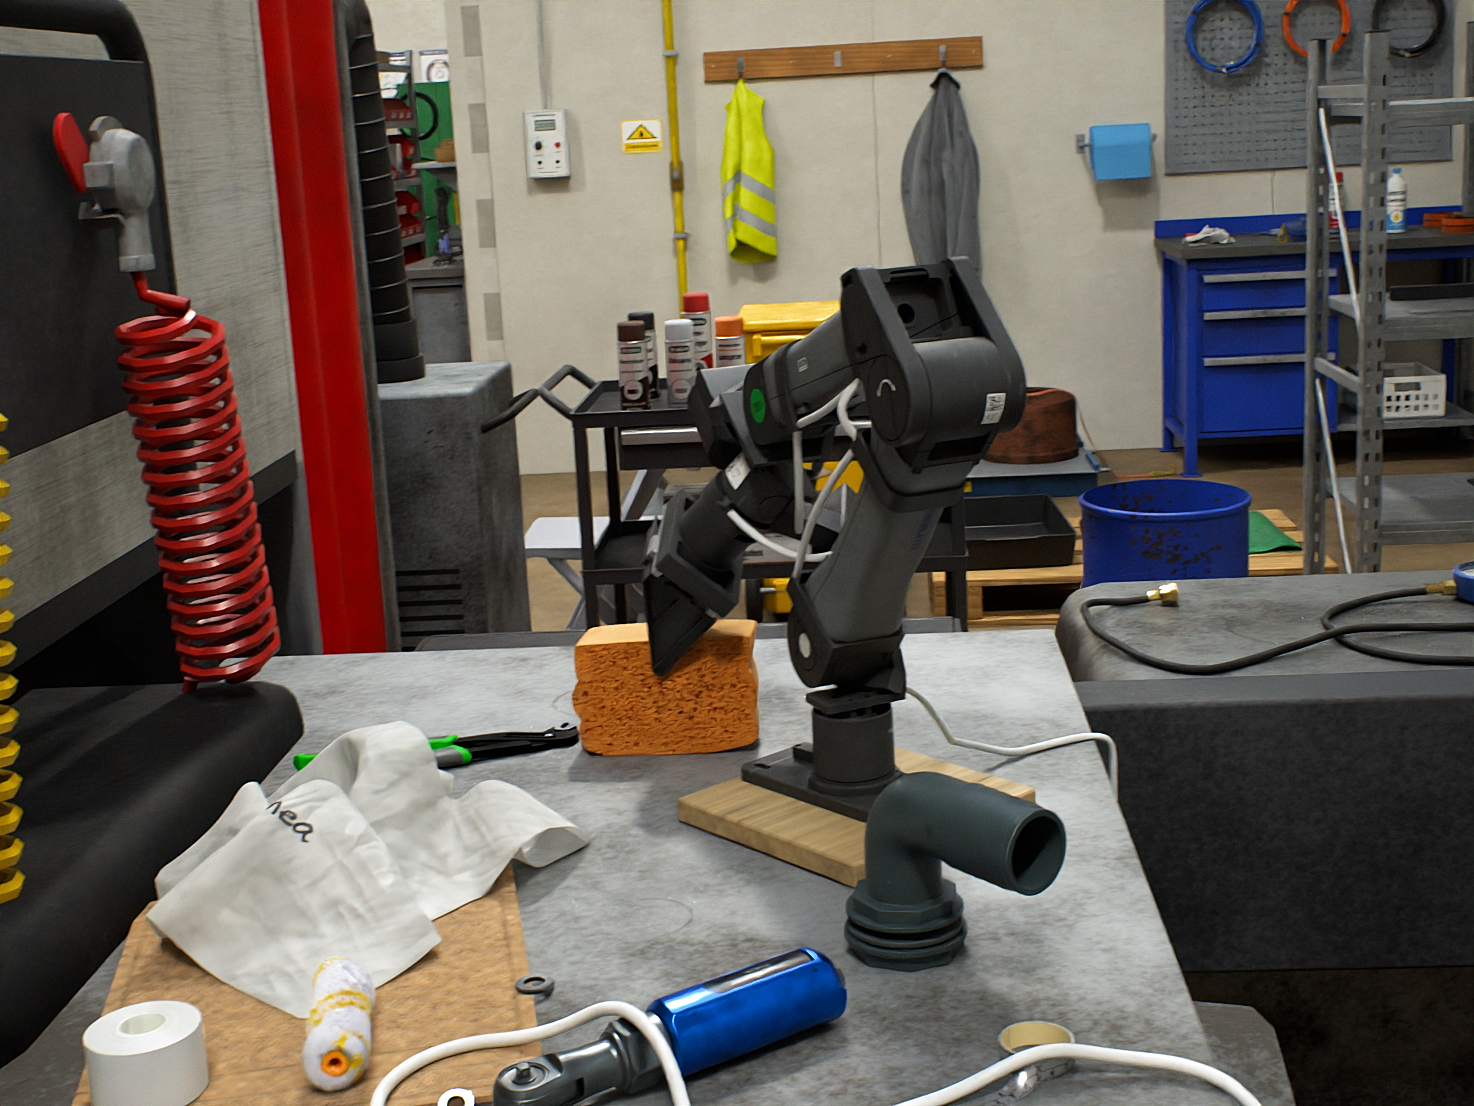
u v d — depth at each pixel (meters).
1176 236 8.087
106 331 1.541
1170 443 8.223
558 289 8.333
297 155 3.335
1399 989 1.922
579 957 1.210
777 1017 1.061
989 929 1.218
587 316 8.350
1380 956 1.747
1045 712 1.639
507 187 8.253
